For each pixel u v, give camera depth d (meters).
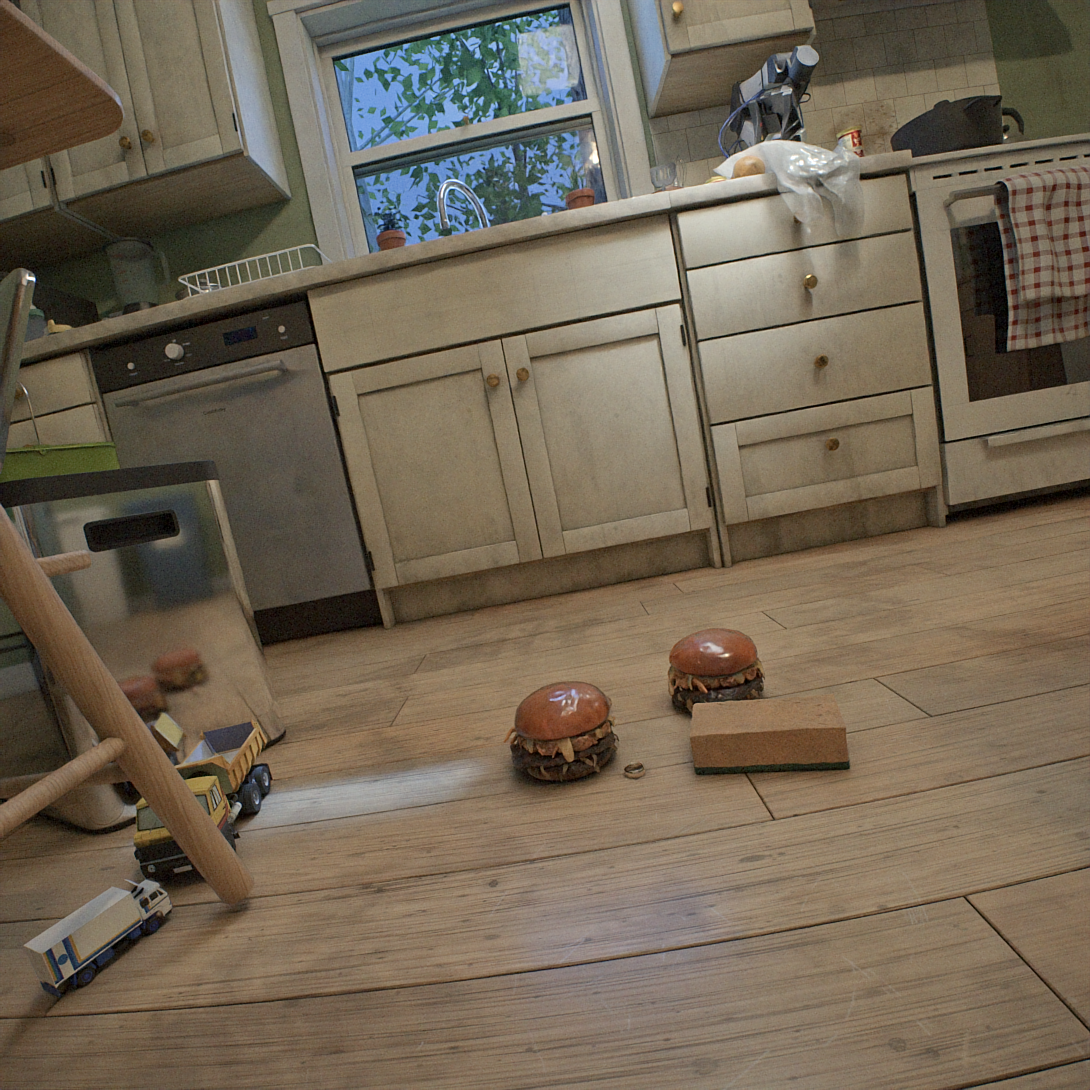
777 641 0.957
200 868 0.510
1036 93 1.886
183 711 0.811
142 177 1.706
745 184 1.374
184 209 1.918
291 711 1.077
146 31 1.642
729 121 1.791
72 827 0.759
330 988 0.425
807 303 1.424
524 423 1.499
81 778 0.416
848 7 1.859
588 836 0.554
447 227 1.757
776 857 0.475
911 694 0.693
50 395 1.518
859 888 0.423
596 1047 0.344
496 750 0.770
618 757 0.691
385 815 0.660
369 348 1.480
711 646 0.749
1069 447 1.464
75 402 1.519
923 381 1.444
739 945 0.398
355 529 1.563
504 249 1.436
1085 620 0.783
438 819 0.632
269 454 1.538
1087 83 1.873
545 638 1.236
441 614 1.654
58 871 0.651
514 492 1.526
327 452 1.533
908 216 1.385
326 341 1.480
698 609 1.227
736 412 1.469
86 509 0.729
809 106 1.917
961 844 0.442
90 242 1.978
